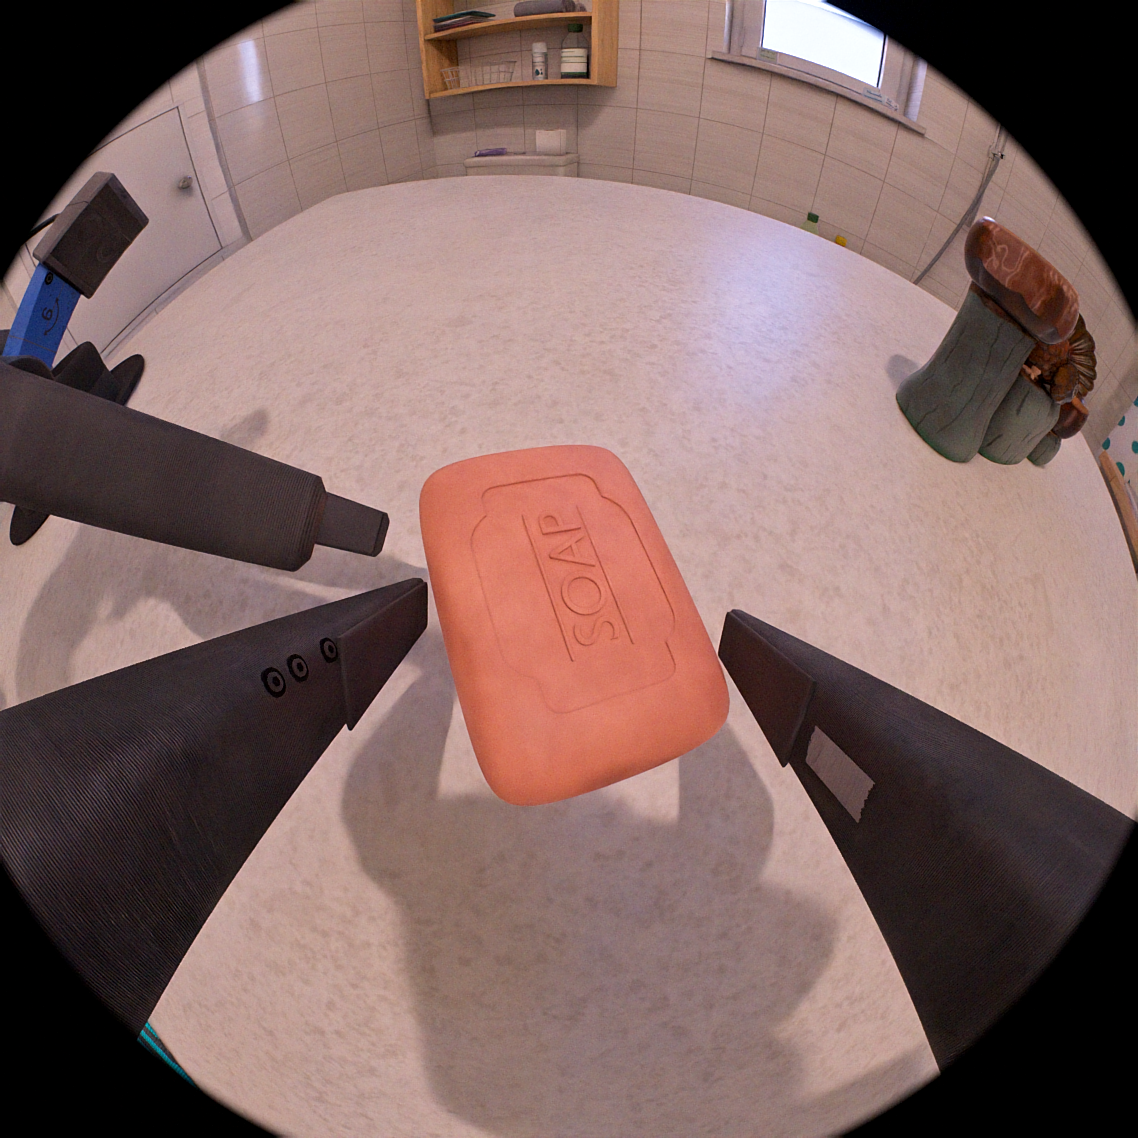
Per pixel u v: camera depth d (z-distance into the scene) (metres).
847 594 0.173
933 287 0.812
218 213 0.473
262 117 0.433
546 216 0.391
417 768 0.143
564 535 0.106
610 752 0.085
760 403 0.229
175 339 0.333
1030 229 0.348
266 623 0.062
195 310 0.370
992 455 0.218
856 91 0.419
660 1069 0.080
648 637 0.097
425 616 0.110
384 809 0.136
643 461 0.206
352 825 0.132
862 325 0.297
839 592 0.173
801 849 0.125
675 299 0.286
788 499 0.197
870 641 0.162
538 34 0.541
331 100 0.558
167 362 0.304
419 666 0.161
